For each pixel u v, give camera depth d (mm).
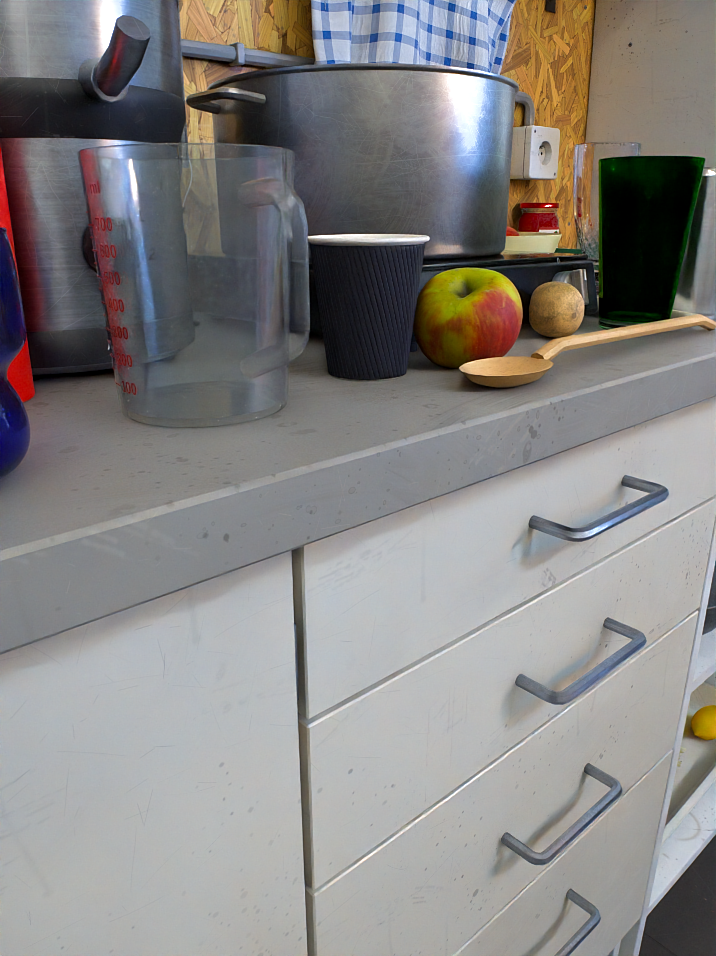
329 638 421
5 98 417
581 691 563
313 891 477
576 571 596
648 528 667
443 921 600
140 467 325
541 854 609
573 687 561
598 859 802
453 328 485
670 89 1269
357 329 468
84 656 320
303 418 399
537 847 685
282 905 455
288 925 464
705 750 1270
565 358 555
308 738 432
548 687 616
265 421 394
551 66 1297
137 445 355
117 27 387
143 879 374
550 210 1396
